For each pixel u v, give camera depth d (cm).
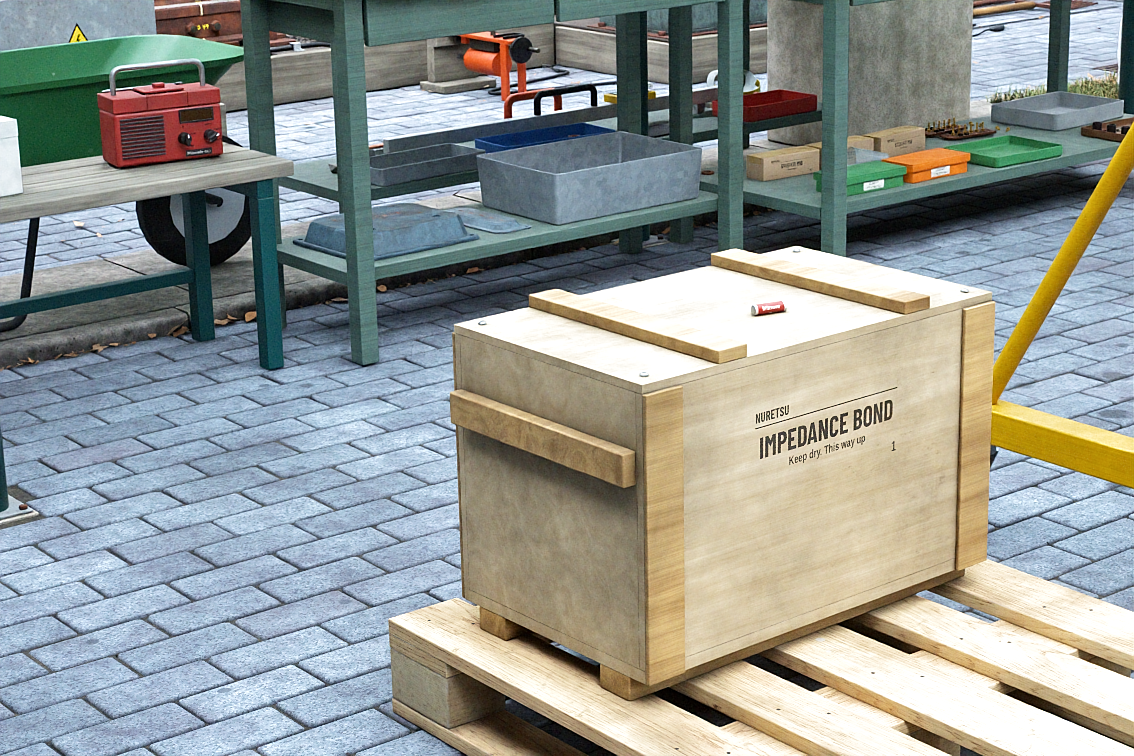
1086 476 409.5
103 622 353.7
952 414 311.2
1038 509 393.2
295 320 526.0
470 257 506.0
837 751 272.7
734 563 289.6
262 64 500.5
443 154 591.5
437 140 594.8
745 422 285.3
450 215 512.6
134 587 367.5
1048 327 505.3
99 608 359.3
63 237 614.6
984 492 318.3
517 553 300.3
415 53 844.2
